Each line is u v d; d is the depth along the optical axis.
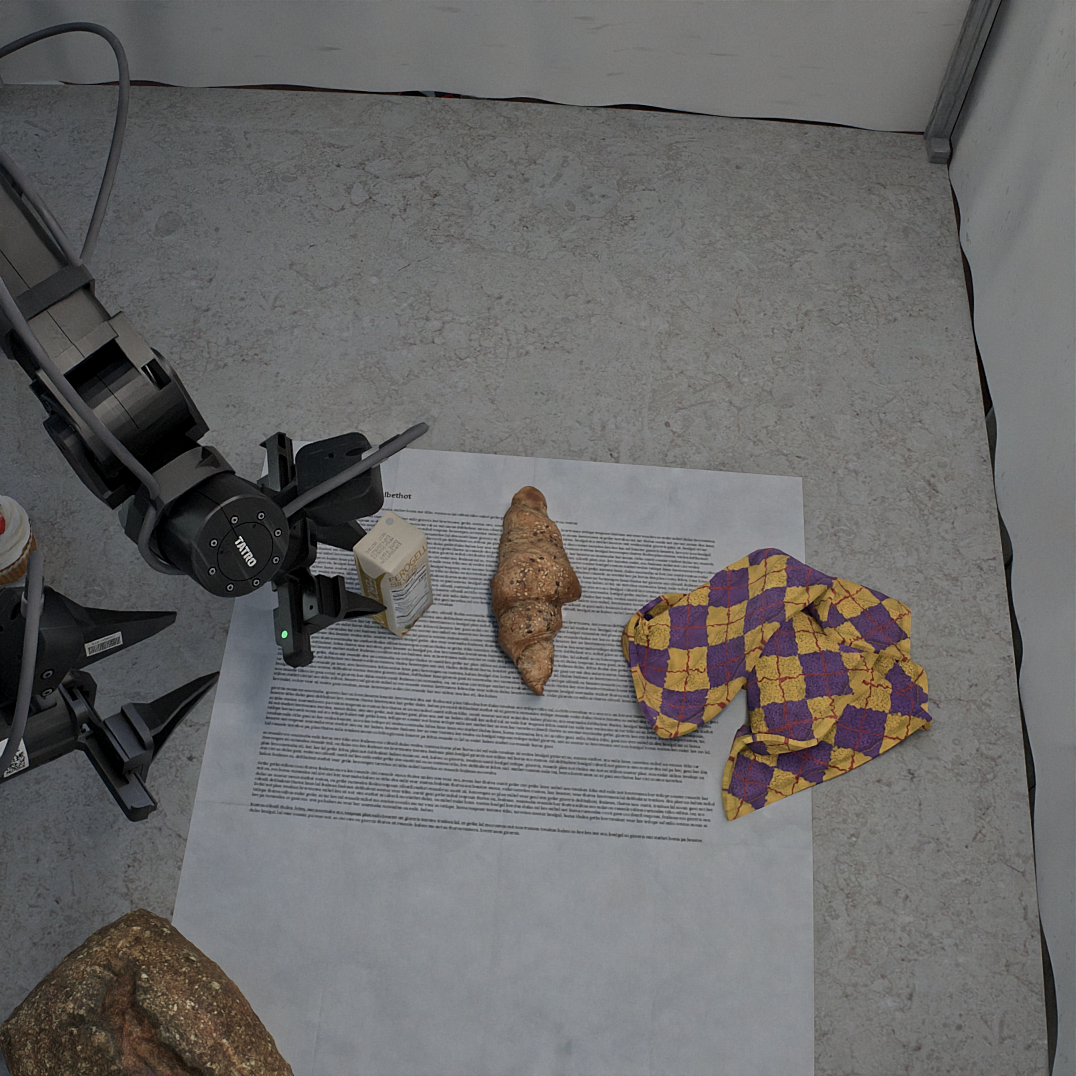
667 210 1.120
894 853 0.835
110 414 0.657
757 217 1.118
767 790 0.851
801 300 1.071
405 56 1.156
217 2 1.108
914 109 1.155
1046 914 0.803
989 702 0.890
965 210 1.108
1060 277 0.881
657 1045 0.772
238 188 1.128
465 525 0.956
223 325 1.049
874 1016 0.781
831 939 0.806
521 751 0.868
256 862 0.827
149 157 1.148
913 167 1.156
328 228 1.104
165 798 0.847
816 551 0.950
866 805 0.852
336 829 0.839
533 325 1.052
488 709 0.883
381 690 0.889
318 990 0.786
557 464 0.984
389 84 1.185
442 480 0.976
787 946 0.804
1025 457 0.917
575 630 0.914
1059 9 0.876
